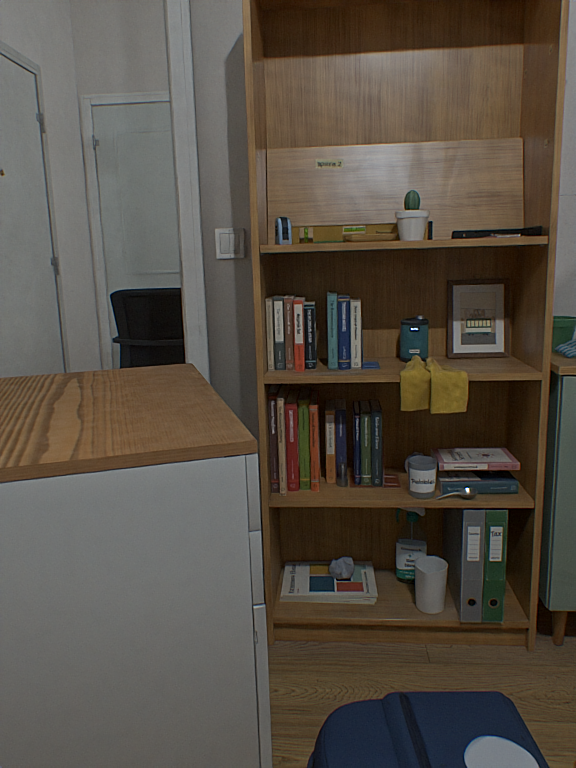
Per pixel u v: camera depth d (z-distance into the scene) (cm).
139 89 385.2
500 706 120.2
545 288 147.5
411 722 116.1
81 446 92.8
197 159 175.6
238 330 184.9
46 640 90.1
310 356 164.1
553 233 144.1
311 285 178.6
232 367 187.3
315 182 167.7
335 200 167.3
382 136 169.1
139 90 385.3
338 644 171.0
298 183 168.1
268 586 167.8
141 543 91.3
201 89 172.3
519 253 167.9
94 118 389.6
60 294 358.6
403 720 116.2
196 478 91.8
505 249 172.4
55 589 89.1
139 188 395.9
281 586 185.2
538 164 151.3
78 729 93.9
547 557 160.8
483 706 120.0
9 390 136.8
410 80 165.8
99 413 112.9
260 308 153.1
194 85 172.0
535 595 162.1
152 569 92.5
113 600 91.7
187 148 174.6
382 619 167.0
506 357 174.2
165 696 96.8
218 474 92.6
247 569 96.7
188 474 91.3
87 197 400.9
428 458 165.3
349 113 168.6
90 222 403.9
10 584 87.2
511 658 162.9
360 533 192.4
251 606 98.1
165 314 319.4
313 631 171.8
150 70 382.5
